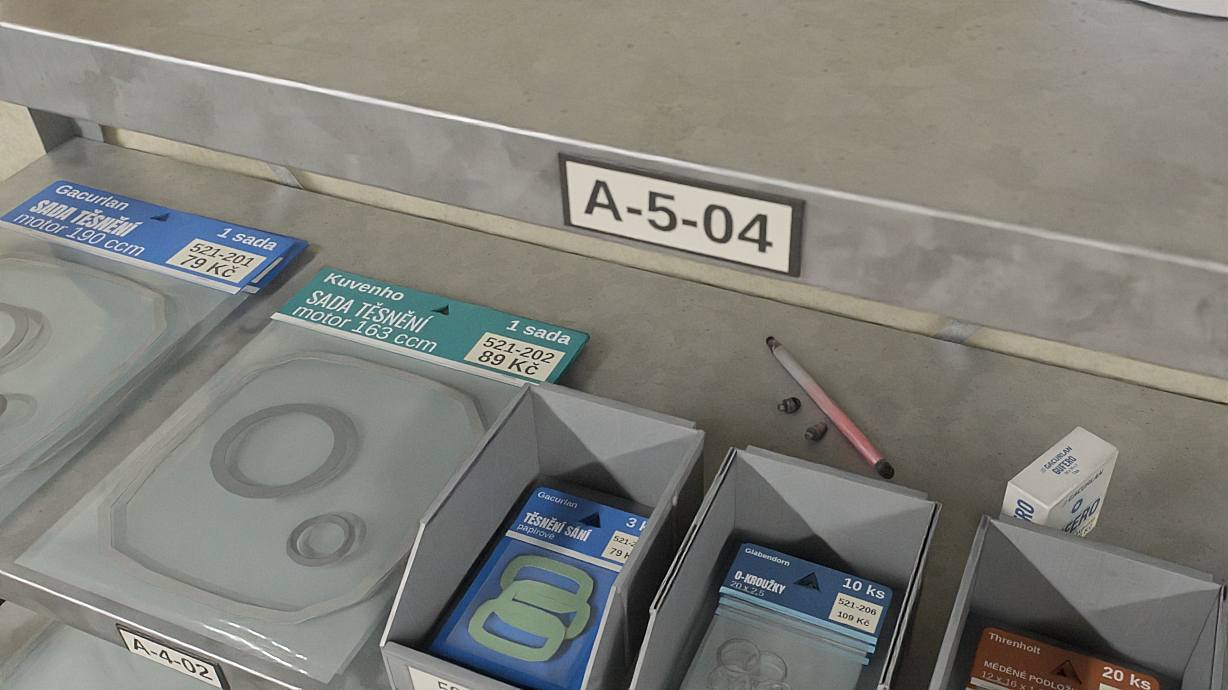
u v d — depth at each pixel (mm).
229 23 375
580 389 769
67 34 373
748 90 329
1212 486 685
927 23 356
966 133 306
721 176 300
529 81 339
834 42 349
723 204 303
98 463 735
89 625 665
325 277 850
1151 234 269
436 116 328
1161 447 710
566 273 868
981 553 586
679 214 311
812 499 616
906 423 733
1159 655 582
